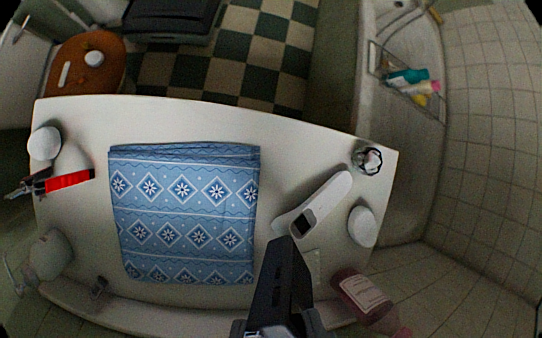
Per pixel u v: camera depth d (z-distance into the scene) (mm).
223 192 254
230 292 302
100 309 187
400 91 598
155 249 241
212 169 243
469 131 611
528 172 264
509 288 243
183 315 263
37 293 110
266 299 120
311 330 92
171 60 829
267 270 155
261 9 886
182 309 276
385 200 360
